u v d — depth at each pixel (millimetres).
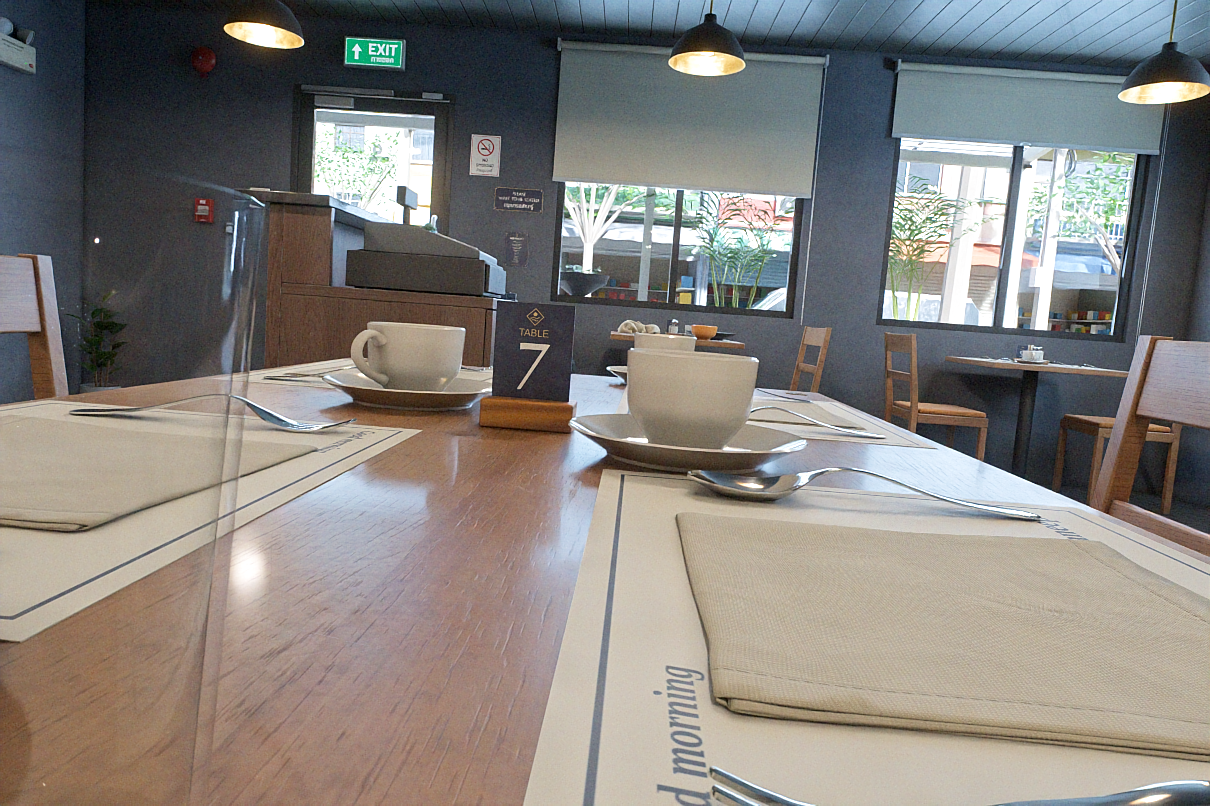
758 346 5087
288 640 213
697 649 226
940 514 424
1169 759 183
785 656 219
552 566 292
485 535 325
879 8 4239
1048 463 5090
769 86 4923
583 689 197
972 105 4885
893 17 4347
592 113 4974
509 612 245
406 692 190
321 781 153
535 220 5064
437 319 2236
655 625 241
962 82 4878
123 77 5074
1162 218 4924
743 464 488
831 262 5021
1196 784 136
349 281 2312
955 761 176
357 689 189
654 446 467
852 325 5053
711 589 267
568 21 4763
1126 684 220
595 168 5003
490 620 237
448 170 5054
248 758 158
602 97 4964
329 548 294
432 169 5075
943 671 219
